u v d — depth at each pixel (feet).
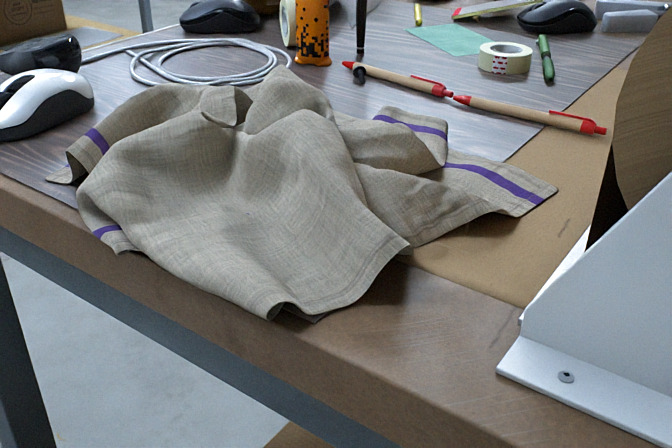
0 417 2.464
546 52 2.428
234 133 1.558
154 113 1.777
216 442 4.642
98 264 1.459
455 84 2.220
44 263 1.739
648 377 1.015
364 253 1.206
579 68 2.375
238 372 1.397
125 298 1.556
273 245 1.349
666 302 0.949
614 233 0.952
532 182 1.602
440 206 1.400
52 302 5.967
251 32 2.741
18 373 2.402
